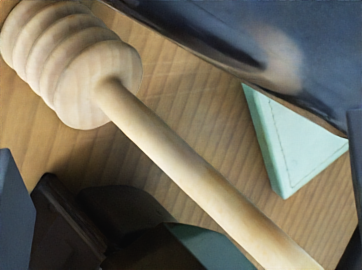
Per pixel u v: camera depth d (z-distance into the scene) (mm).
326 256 348
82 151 244
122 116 187
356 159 84
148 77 243
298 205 318
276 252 158
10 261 92
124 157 254
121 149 252
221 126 271
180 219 284
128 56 195
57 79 195
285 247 158
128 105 188
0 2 204
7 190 94
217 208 168
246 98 269
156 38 237
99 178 253
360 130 87
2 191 92
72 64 190
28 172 237
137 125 184
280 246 159
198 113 262
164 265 212
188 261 213
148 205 240
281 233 161
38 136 232
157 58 241
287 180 294
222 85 261
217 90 261
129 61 196
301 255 157
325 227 336
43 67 195
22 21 205
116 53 193
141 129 183
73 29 199
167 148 179
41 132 232
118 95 190
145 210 236
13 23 205
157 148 180
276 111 271
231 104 268
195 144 269
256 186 298
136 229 227
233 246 235
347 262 280
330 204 329
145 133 182
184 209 283
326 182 320
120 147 251
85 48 194
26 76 207
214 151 275
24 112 225
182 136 263
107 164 252
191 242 221
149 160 261
